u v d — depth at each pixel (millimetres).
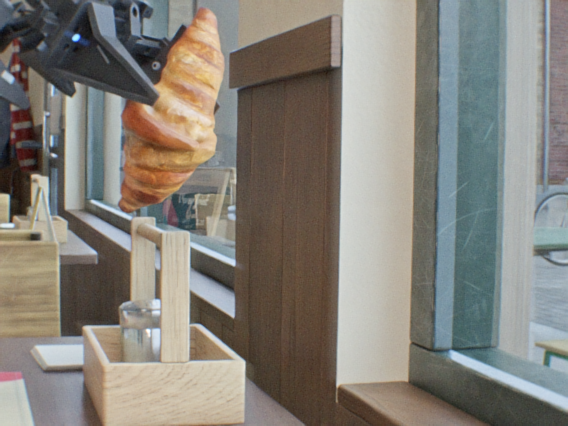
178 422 894
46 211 2518
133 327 1011
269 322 1216
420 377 982
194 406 896
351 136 983
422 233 980
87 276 3118
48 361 1124
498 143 966
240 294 1346
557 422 746
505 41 963
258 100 1262
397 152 996
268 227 1220
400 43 991
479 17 954
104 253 2712
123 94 738
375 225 995
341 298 989
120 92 738
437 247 955
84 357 1049
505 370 875
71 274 3627
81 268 3289
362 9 979
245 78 1273
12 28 998
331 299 1008
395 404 911
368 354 1000
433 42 954
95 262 2420
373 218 994
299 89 1106
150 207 2621
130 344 1013
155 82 833
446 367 928
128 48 794
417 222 991
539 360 5118
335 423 997
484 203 965
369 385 987
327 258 1020
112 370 877
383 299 1001
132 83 739
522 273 1040
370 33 983
